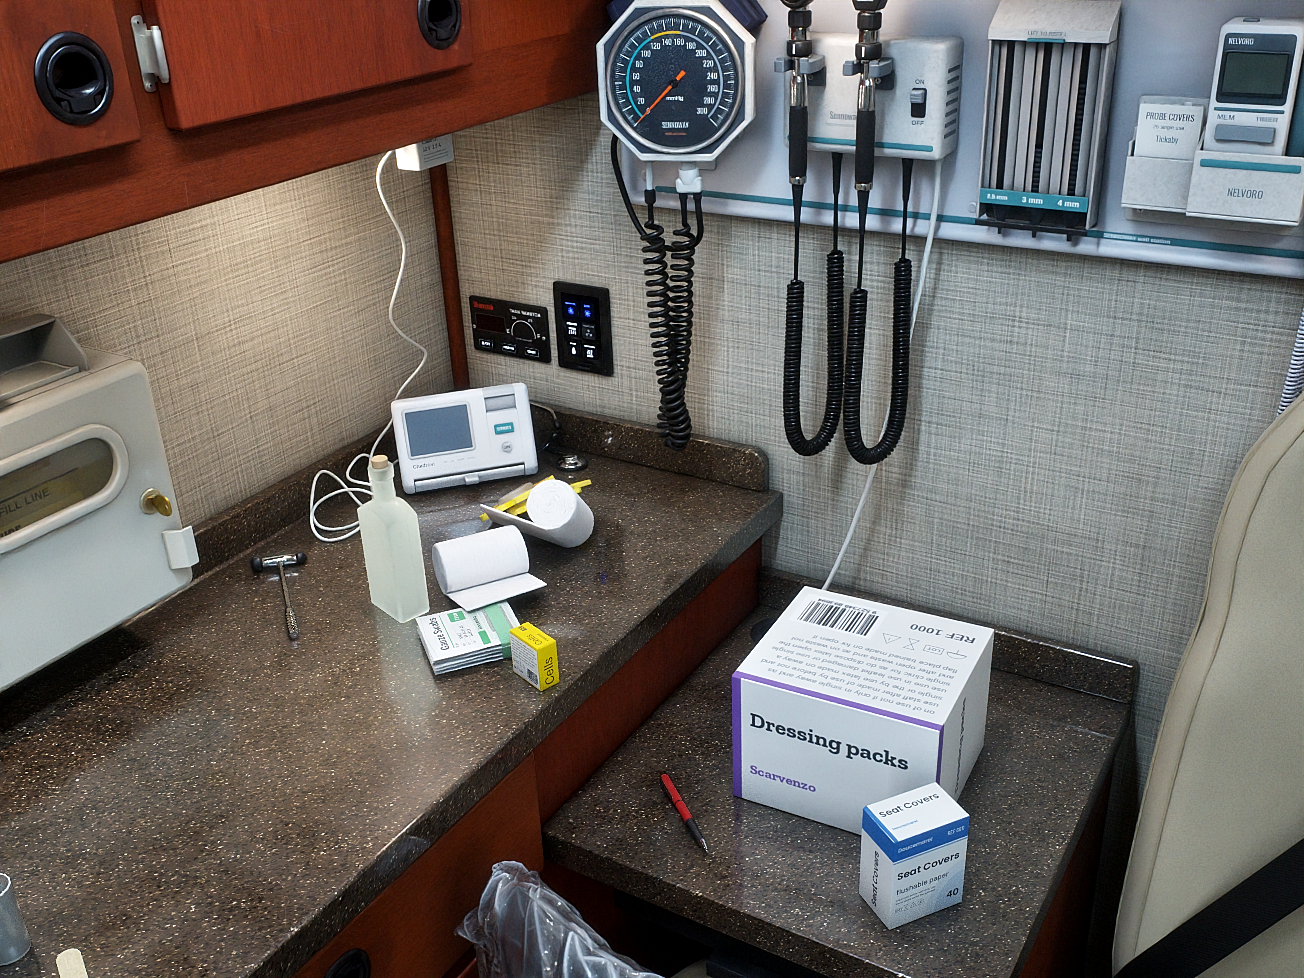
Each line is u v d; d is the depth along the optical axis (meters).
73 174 0.972
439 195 1.789
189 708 1.306
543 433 1.861
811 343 1.594
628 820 1.391
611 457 1.812
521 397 1.740
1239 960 1.324
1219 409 1.368
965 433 1.534
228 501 1.585
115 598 1.319
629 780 1.452
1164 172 1.242
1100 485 1.472
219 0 1.029
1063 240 1.357
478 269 1.827
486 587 1.479
